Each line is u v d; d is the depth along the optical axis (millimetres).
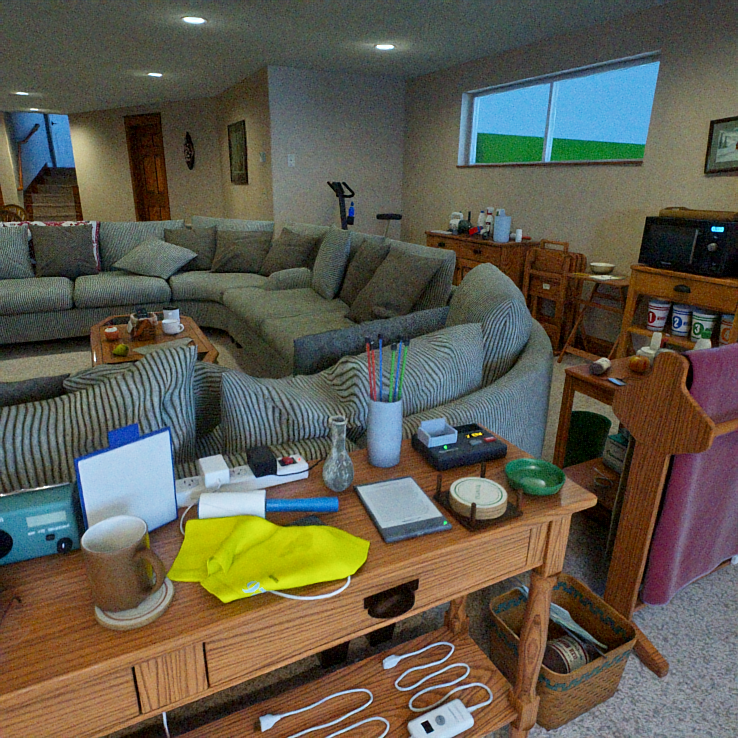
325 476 951
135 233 4697
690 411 1261
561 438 2082
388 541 832
